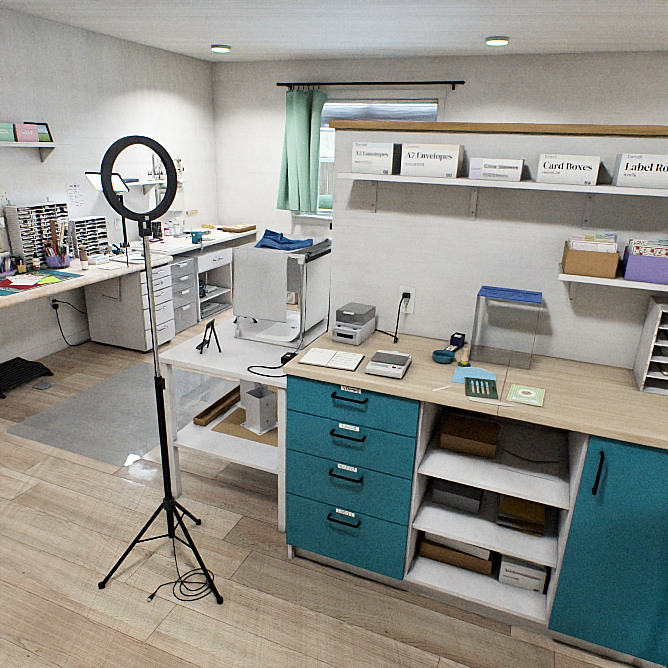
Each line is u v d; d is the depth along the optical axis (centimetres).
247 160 579.0
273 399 261.5
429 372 190.0
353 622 195.7
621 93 435.6
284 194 559.8
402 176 189.0
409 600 206.0
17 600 200.2
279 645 185.8
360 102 517.1
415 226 213.7
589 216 188.8
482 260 207.9
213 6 327.3
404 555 198.9
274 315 246.8
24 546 226.6
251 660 180.0
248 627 192.2
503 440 209.3
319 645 186.2
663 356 179.2
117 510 250.4
